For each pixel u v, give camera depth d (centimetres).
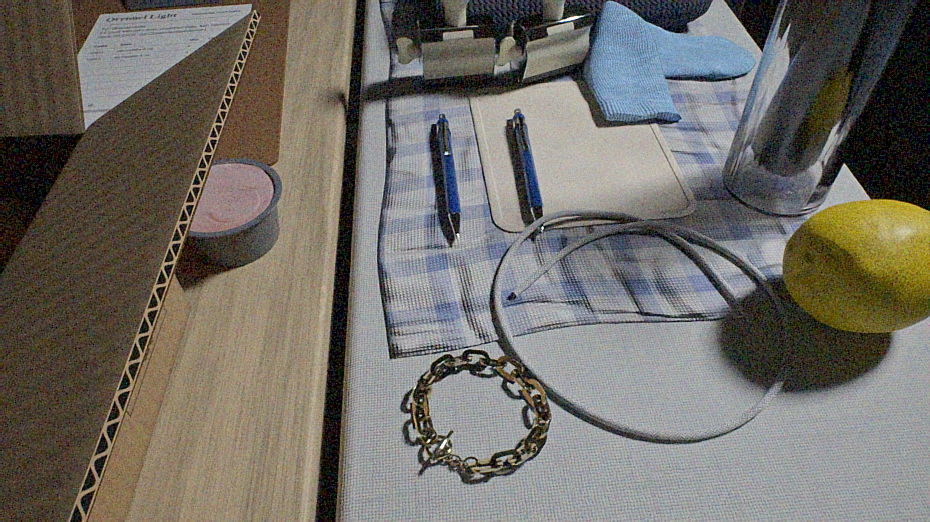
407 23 63.6
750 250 42.4
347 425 34.8
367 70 58.5
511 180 47.4
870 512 31.0
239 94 55.3
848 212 34.7
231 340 38.4
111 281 18.0
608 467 32.8
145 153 22.9
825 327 38.4
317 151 50.4
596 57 54.9
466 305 39.7
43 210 25.5
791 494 31.7
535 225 42.8
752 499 31.5
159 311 16.5
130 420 31.9
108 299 17.4
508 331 37.8
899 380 35.9
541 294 40.2
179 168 20.3
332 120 53.1
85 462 13.4
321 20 64.5
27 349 18.3
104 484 29.4
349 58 61.5
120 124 26.9
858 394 35.3
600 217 44.6
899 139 175.9
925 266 32.8
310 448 33.8
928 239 33.3
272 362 37.3
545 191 46.5
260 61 58.9
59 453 14.1
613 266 41.7
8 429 16.1
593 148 49.8
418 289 40.7
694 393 35.5
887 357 36.9
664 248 42.7
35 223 25.1
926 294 33.1
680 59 56.7
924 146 170.8
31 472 14.3
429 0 58.6
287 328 38.9
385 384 36.3
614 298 39.9
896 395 35.2
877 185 181.8
